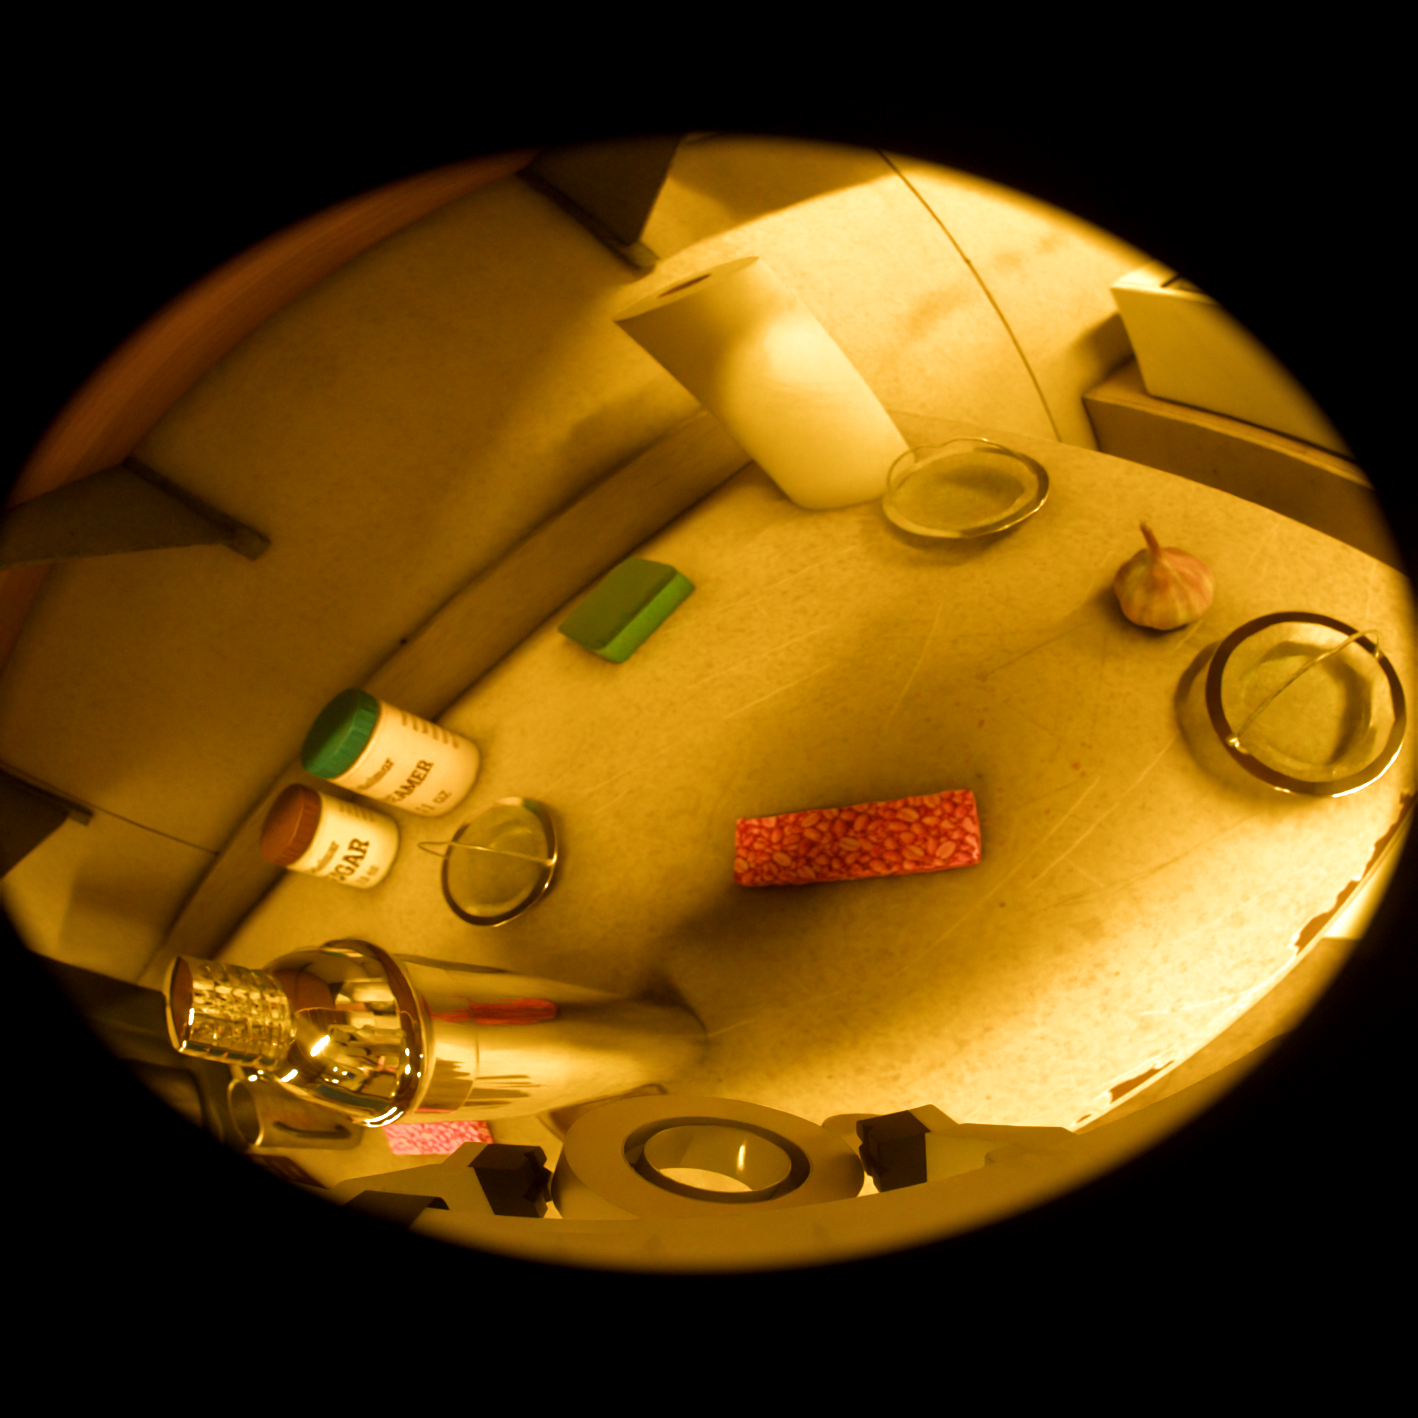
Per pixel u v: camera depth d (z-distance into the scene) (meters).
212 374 0.304
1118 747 0.248
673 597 0.473
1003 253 0.478
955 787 0.286
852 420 0.376
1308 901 0.153
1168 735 0.236
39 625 0.340
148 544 0.271
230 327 0.243
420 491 0.464
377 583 0.500
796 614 0.410
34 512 0.179
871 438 0.392
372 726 0.428
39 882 0.455
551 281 0.375
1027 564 0.331
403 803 0.469
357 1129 0.329
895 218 0.412
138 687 0.433
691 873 0.339
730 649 0.424
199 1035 0.106
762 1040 0.257
